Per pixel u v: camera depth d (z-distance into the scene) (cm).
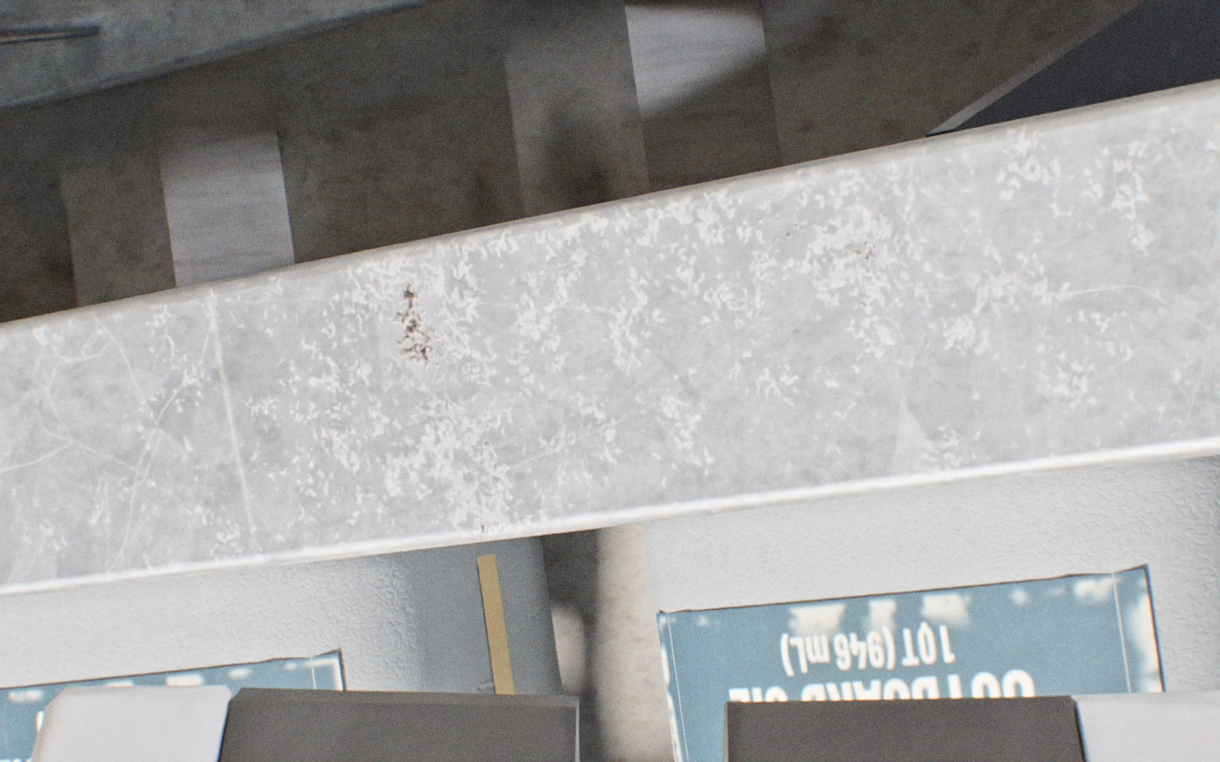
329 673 53.8
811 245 38.4
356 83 85.0
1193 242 35.3
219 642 54.5
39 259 93.3
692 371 39.7
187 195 86.6
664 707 77.2
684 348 39.7
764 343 39.0
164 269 86.8
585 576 78.4
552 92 77.9
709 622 51.1
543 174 78.3
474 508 42.1
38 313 93.5
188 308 45.1
